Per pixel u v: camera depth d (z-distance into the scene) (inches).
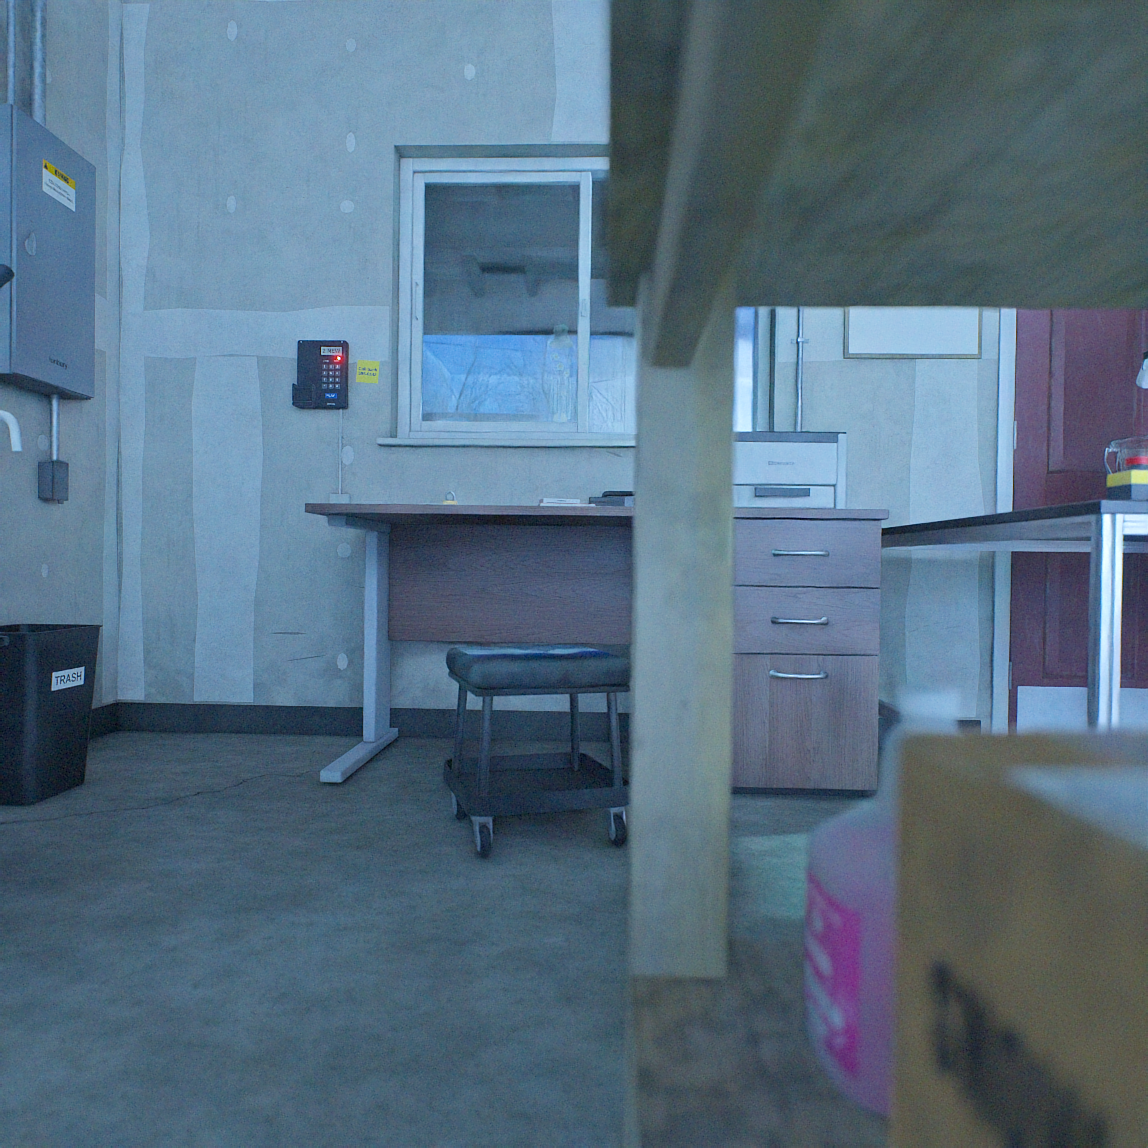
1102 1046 10.31
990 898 12.87
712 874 31.28
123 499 119.31
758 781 88.63
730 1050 26.64
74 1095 38.19
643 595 31.26
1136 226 26.58
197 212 118.40
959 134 21.13
